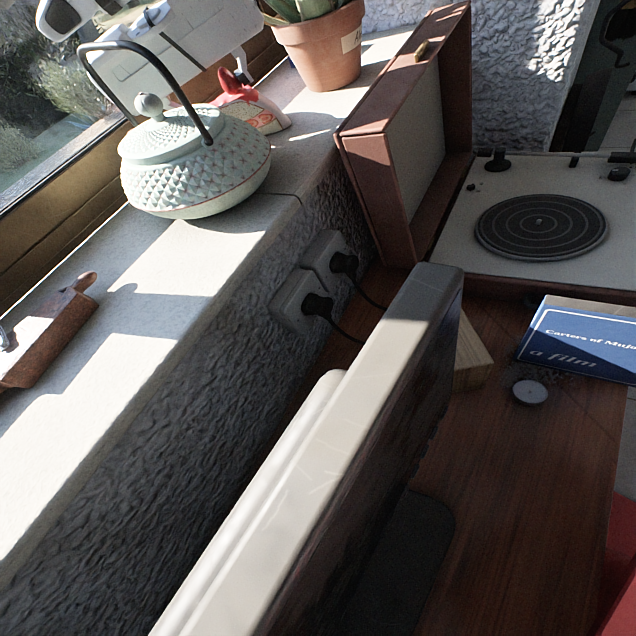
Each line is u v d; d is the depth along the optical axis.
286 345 0.535
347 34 0.464
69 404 0.304
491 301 0.581
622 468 0.869
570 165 0.601
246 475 0.551
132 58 0.387
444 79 0.589
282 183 0.420
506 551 0.394
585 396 0.463
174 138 0.342
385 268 0.682
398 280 0.657
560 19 0.530
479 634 0.362
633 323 0.333
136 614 0.419
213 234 0.396
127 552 0.375
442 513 0.419
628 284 0.459
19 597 0.284
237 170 0.358
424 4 0.572
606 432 0.434
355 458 0.147
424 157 0.616
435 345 0.194
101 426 0.282
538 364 0.495
